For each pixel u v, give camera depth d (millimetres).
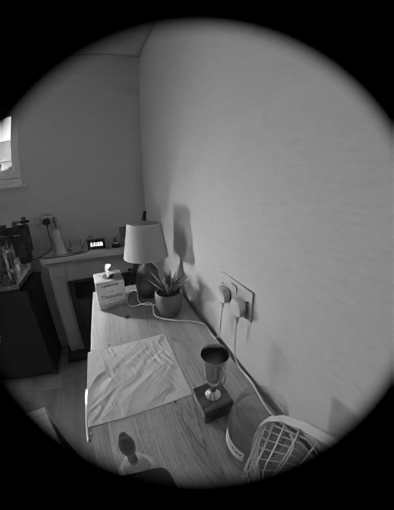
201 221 716
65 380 1331
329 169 286
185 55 650
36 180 1283
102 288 814
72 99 1227
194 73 613
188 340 677
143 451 353
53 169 1310
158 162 1125
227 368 566
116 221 1592
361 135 234
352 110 235
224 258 604
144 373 545
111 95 1321
